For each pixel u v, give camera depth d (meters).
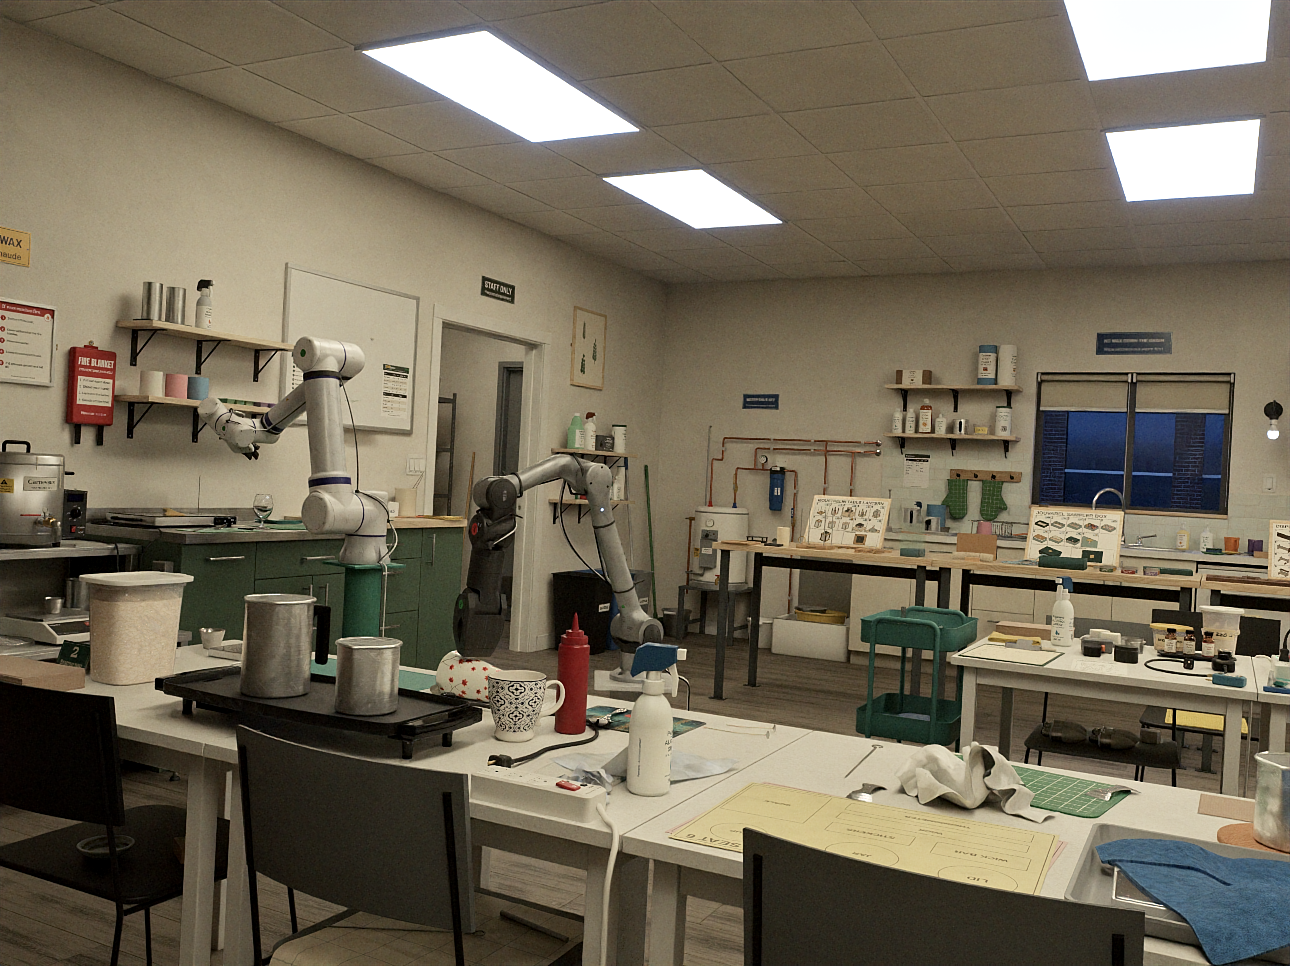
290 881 1.592
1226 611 3.345
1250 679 2.980
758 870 1.260
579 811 1.462
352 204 5.731
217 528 4.399
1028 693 6.817
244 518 5.175
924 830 1.496
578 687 1.950
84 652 2.265
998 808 1.628
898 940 1.170
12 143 4.133
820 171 5.547
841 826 1.495
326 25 4.011
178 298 4.642
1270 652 4.011
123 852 2.036
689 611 8.477
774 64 4.164
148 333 4.690
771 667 7.293
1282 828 1.456
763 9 3.686
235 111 5.038
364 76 4.520
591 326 7.901
